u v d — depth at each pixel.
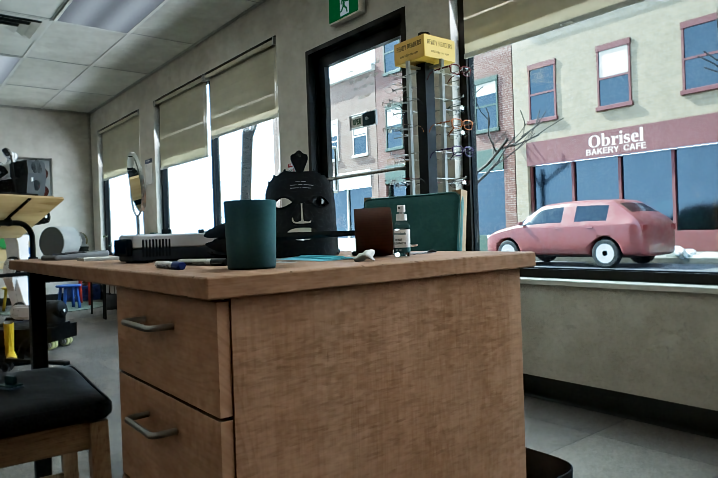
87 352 4.317
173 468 0.844
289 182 1.236
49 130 8.160
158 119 6.572
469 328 1.002
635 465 1.973
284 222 1.210
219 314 0.724
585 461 2.021
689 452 2.068
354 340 0.849
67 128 8.302
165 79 6.244
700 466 1.947
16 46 5.505
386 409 0.884
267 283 0.747
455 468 0.974
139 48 5.685
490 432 1.030
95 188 8.361
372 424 0.867
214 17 4.947
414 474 0.917
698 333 2.236
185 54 5.827
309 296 0.803
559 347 2.697
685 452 2.070
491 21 2.989
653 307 2.363
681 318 2.282
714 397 2.199
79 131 8.398
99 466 1.200
